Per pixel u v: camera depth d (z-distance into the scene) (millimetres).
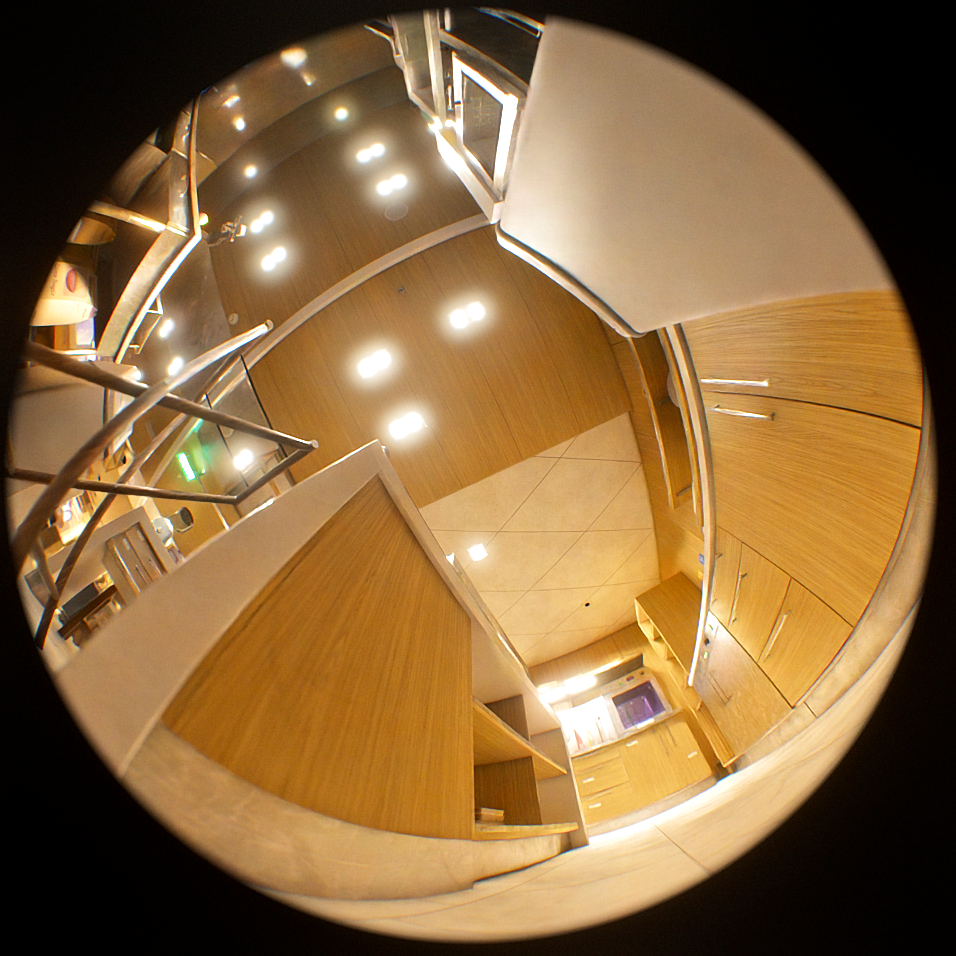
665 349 1138
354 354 2133
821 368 238
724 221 113
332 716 242
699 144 59
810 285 82
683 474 1642
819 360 235
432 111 726
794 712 326
